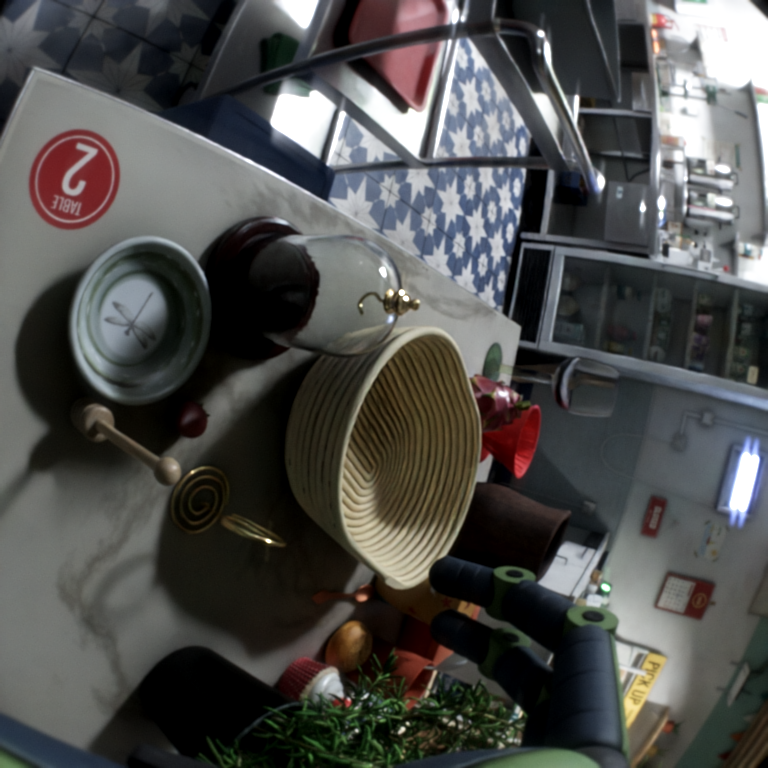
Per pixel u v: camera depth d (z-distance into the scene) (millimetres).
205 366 315
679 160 2592
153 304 263
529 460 748
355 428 460
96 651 265
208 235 293
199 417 292
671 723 2150
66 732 237
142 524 292
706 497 2417
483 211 2273
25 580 218
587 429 2936
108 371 244
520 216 2705
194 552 334
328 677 449
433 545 513
